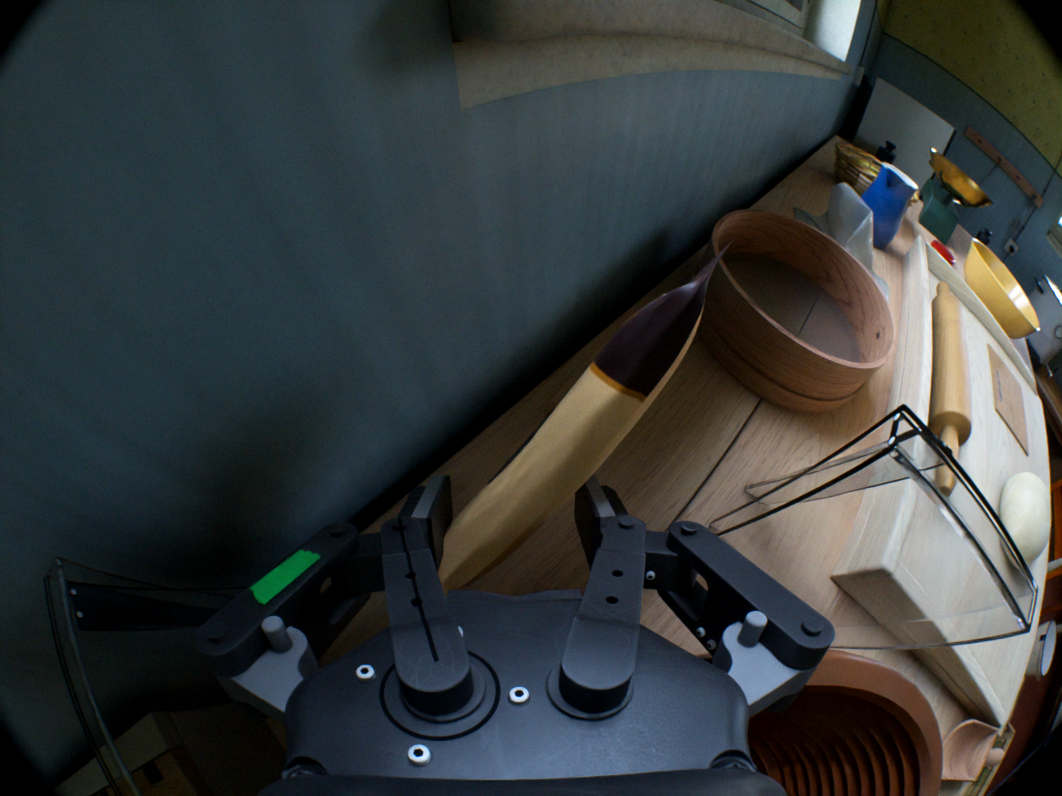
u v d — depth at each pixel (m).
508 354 0.286
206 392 0.118
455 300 0.203
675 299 0.097
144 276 0.074
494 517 0.117
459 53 0.104
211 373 0.116
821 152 0.674
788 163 0.586
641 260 0.354
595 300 0.337
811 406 0.277
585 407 0.108
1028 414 0.232
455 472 0.274
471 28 0.089
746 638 0.059
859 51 0.529
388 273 0.157
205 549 0.158
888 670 0.062
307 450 0.187
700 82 0.211
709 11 0.122
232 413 0.134
